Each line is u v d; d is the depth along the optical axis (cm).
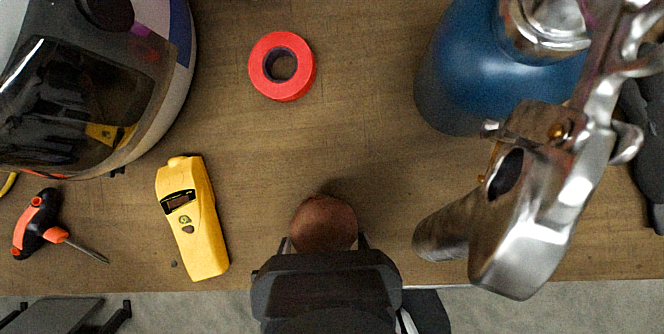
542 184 9.2
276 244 32.6
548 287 109.5
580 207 8.3
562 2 11.8
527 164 9.6
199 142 34.1
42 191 34.9
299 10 32.2
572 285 108.2
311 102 31.9
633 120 25.3
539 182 9.2
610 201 27.3
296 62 30.2
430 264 29.9
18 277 38.4
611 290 106.2
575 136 8.0
